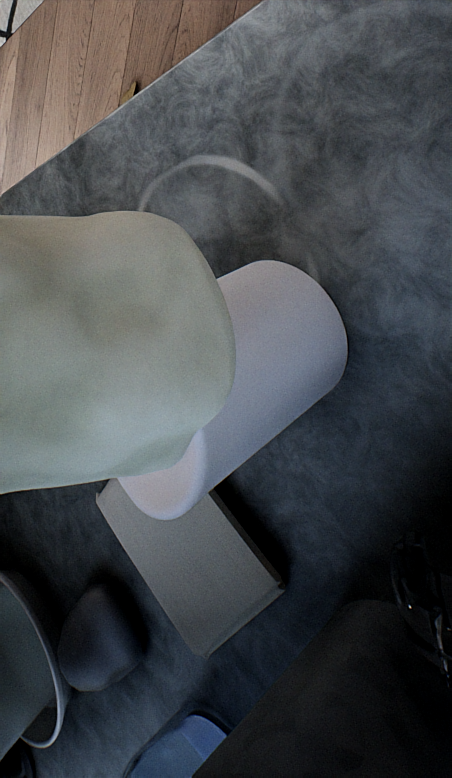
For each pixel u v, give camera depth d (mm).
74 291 111
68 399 104
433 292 310
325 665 304
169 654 451
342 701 282
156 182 427
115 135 450
